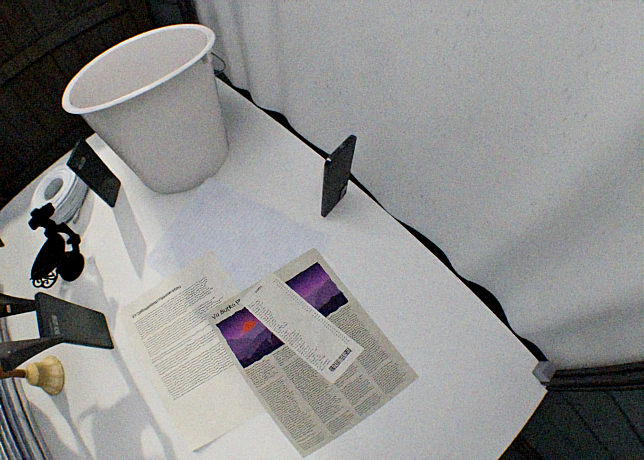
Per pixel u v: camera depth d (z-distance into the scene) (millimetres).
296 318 412
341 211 503
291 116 578
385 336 398
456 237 413
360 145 459
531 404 326
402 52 268
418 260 457
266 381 366
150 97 309
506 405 332
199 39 400
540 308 322
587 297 237
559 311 286
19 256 451
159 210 506
